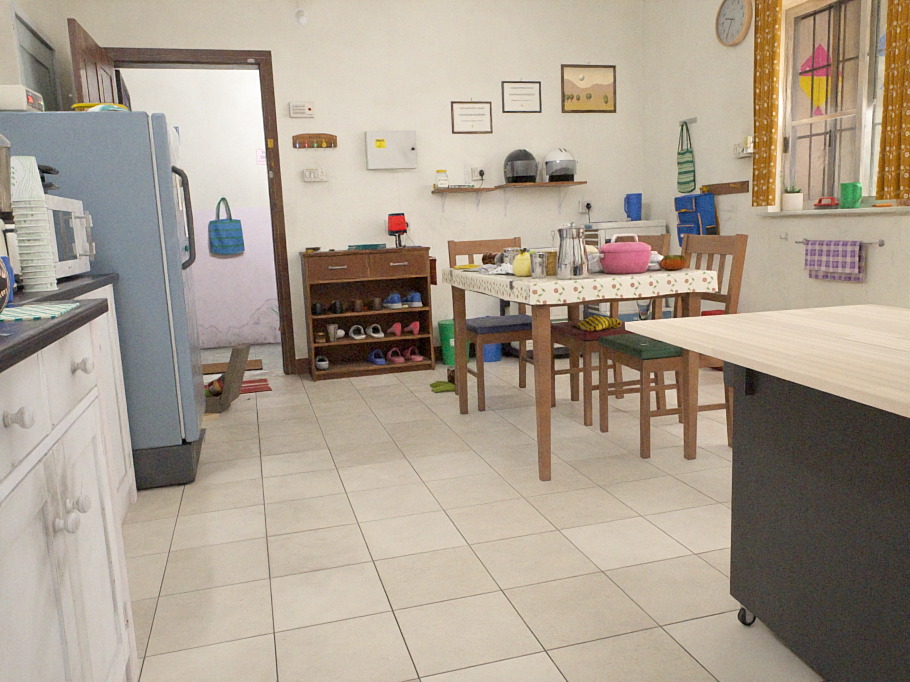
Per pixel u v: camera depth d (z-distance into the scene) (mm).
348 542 2305
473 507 2543
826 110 3920
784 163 4245
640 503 2513
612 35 5336
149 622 1879
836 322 1473
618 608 1846
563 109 5296
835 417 1361
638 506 2488
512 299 2761
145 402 2801
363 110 4923
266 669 1655
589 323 3514
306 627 1822
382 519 2474
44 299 1659
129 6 4454
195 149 6078
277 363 5495
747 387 1608
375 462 3077
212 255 6232
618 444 3175
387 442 3355
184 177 2763
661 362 2929
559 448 3156
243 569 2152
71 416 1275
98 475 1467
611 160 5473
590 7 5261
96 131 2626
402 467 2999
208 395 4027
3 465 921
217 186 6166
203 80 6021
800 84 4083
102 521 1478
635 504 2506
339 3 4785
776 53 3924
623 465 2904
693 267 5039
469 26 5040
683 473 2789
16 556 963
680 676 1563
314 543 2309
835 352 1170
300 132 4831
